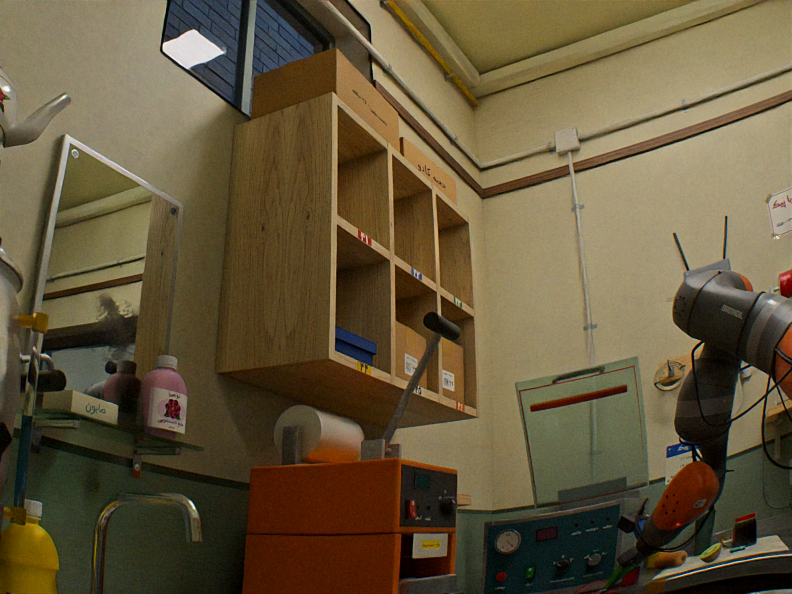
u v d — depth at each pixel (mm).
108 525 1030
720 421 1129
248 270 1395
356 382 1344
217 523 1213
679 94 2396
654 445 1912
